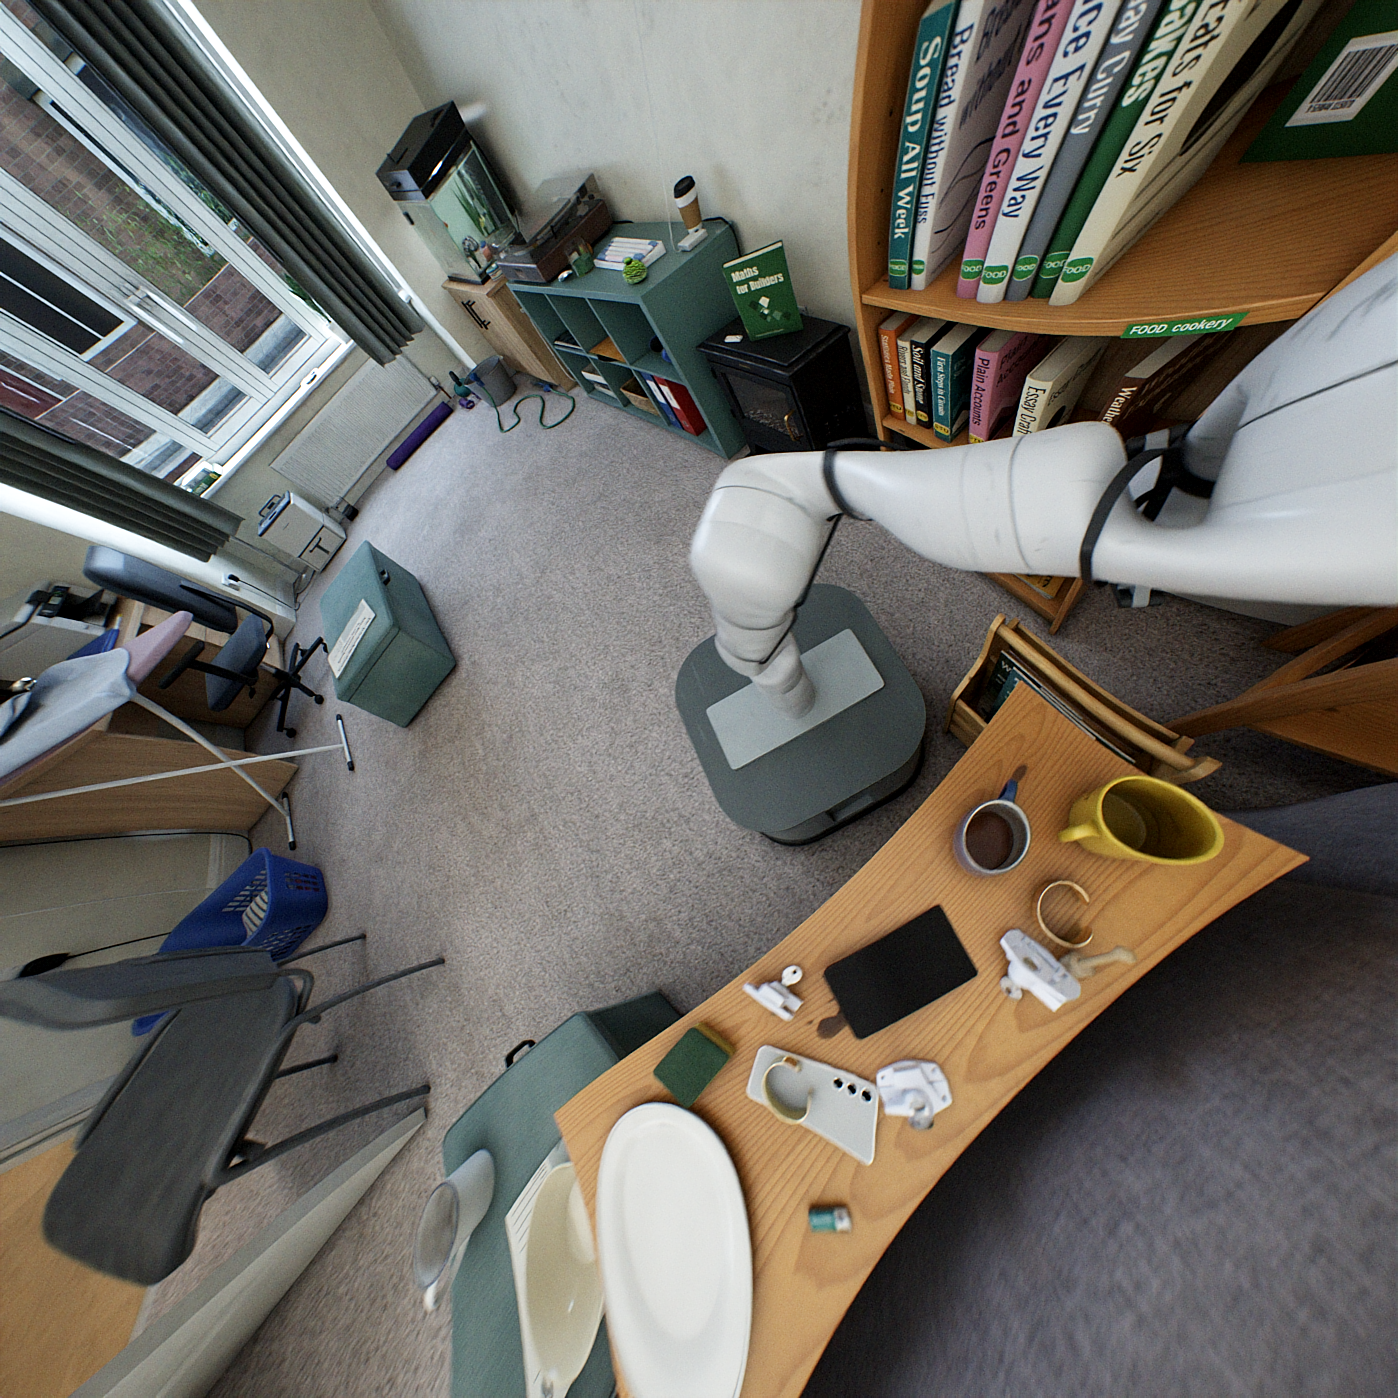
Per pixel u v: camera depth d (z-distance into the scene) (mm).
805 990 542
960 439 970
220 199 1980
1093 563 170
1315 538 129
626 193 1404
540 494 2174
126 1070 1177
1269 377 143
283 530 2724
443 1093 1304
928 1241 447
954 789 565
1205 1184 353
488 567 2122
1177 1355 339
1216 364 734
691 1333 460
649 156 1240
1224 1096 367
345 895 1800
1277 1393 328
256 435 2693
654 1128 526
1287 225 528
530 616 1889
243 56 1835
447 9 1553
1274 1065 366
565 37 1237
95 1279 1566
